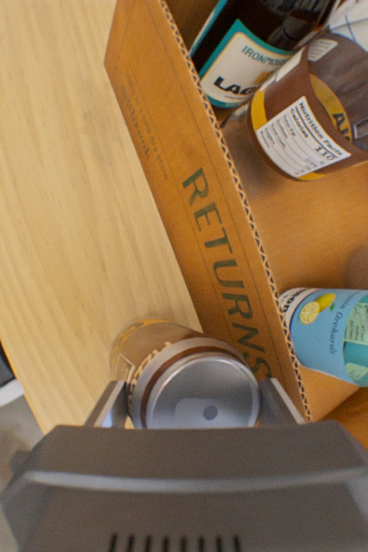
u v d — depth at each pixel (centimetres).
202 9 19.8
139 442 8.6
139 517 6.3
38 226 22.2
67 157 22.8
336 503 6.3
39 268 22.3
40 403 22.3
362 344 23.9
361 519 5.7
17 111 21.4
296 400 16.1
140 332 19.4
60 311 22.9
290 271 29.2
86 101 23.2
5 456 98.7
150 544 5.5
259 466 7.5
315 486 6.9
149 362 14.4
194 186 17.8
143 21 14.9
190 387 13.8
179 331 17.0
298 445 8.2
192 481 7.1
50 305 22.6
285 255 29.0
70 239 23.1
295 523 5.9
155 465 7.7
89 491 7.0
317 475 7.0
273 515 6.2
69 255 23.1
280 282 28.8
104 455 8.0
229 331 21.2
